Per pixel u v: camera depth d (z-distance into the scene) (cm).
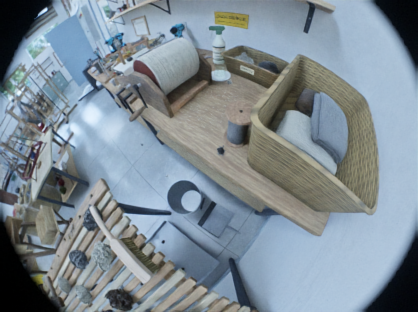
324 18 23.0
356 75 30.3
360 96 28.2
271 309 20.2
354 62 27.2
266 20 40.7
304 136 29.3
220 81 57.3
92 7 73.1
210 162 39.6
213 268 79.5
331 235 26.4
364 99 26.9
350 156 28.0
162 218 102.9
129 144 138.7
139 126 149.8
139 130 146.9
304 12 26.7
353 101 32.0
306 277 22.2
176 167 124.2
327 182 17.6
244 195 91.3
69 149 123.0
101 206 35.1
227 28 56.0
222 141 42.6
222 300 22.0
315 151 27.8
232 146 40.8
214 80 57.8
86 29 111.1
